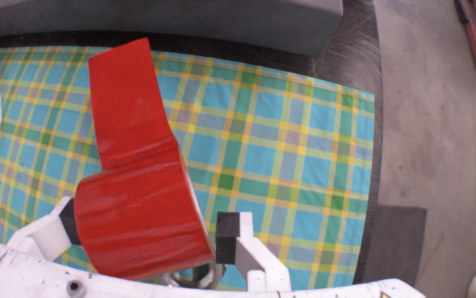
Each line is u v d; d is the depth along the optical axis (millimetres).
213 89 219
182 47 229
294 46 204
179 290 67
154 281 183
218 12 181
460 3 1325
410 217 1068
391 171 1123
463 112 1212
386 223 1059
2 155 202
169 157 110
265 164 205
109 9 186
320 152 208
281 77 222
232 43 231
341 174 204
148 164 108
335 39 235
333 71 227
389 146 1150
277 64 227
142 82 171
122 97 167
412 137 1164
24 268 60
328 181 203
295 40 196
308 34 185
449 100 1225
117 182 102
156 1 175
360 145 210
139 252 95
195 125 211
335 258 189
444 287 981
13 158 202
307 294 67
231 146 208
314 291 68
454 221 1064
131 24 207
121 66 173
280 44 206
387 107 1196
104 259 92
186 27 205
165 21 199
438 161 1138
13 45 236
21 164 200
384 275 1007
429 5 1413
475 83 1270
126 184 101
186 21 197
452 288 976
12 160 201
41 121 211
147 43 180
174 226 96
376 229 1057
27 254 67
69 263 183
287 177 203
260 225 195
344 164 206
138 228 94
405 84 1232
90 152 205
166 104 215
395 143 1154
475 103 1233
